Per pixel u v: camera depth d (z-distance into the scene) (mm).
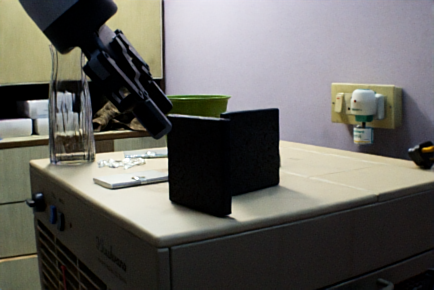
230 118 629
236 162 641
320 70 1213
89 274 711
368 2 1064
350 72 1132
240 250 538
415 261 700
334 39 1164
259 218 550
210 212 564
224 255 529
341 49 1148
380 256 656
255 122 661
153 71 1834
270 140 683
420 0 948
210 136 551
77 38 492
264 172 680
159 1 1816
